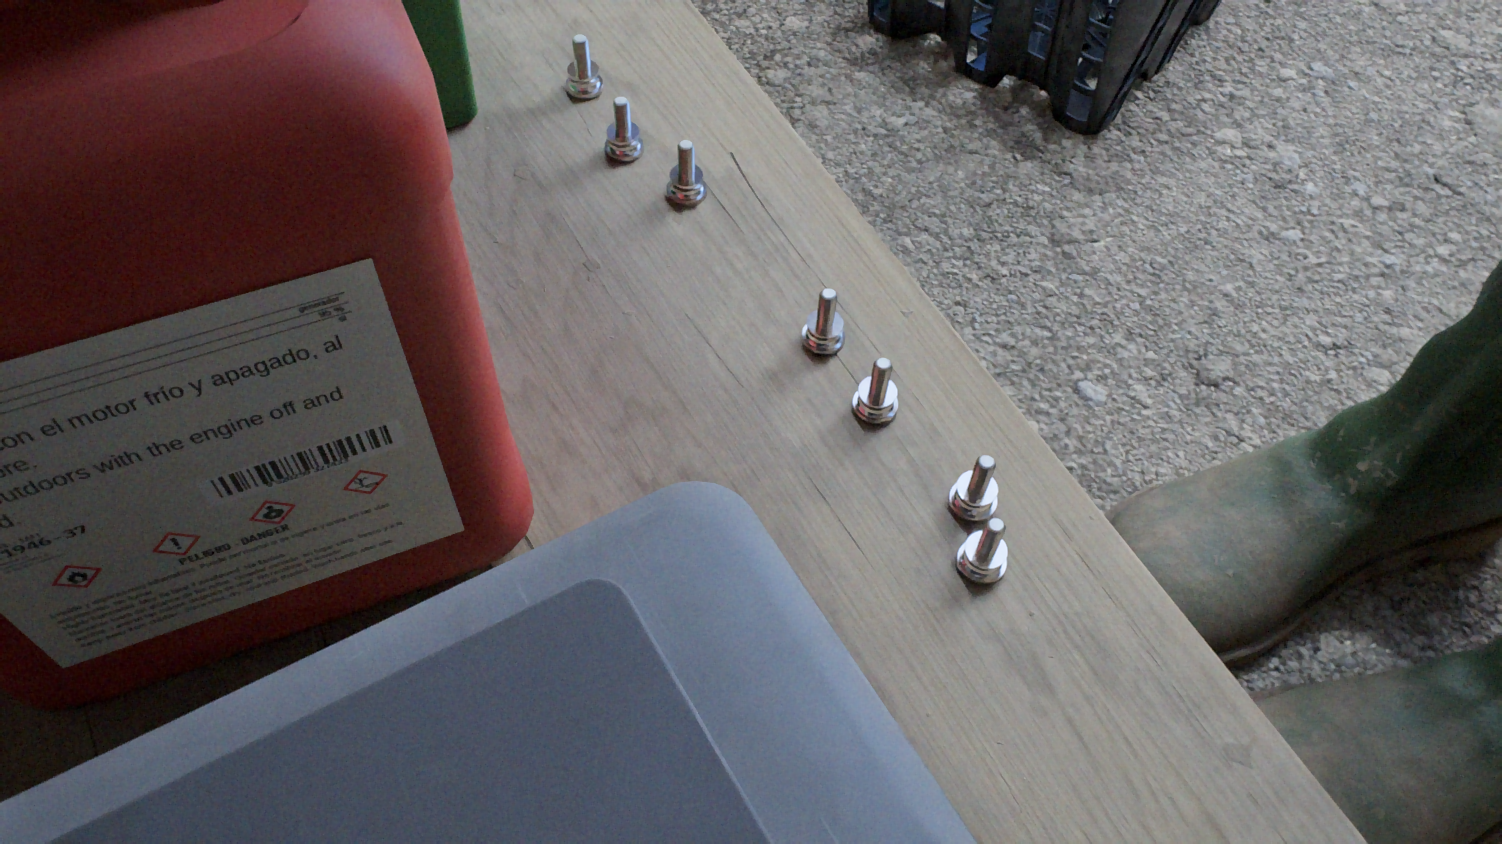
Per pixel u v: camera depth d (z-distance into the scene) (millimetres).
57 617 369
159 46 268
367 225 295
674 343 520
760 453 489
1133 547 664
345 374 336
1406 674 611
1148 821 409
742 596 255
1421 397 612
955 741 423
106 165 259
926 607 452
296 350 321
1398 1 1028
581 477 481
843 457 489
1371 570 690
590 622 248
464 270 340
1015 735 425
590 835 224
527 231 555
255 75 267
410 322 331
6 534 331
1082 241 862
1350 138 930
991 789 414
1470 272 854
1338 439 651
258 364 319
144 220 268
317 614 424
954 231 865
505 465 415
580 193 569
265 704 239
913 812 230
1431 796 583
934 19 950
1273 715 617
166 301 291
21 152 255
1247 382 795
